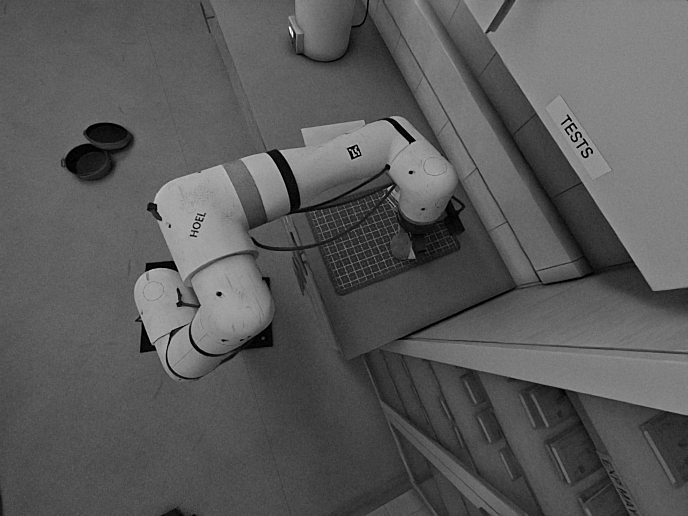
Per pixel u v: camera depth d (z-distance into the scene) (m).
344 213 0.928
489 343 0.479
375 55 1.144
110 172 1.805
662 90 0.266
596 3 0.289
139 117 1.938
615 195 0.327
